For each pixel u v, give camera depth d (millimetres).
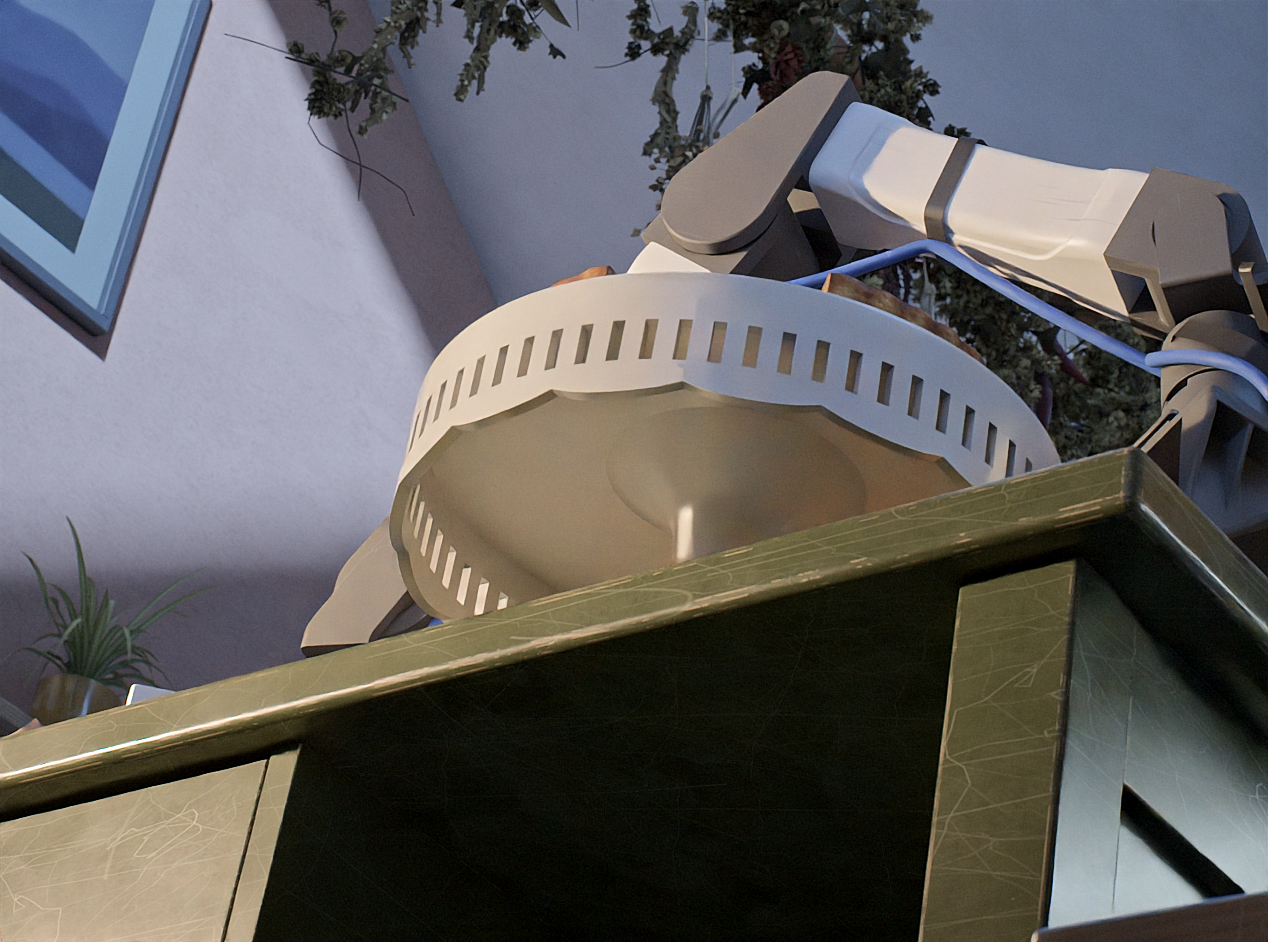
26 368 5699
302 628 6055
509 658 1478
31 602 5564
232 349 6111
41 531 5625
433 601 1638
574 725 1511
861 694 1450
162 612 5403
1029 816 1277
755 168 1836
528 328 1520
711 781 1529
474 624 1502
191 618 5843
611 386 1473
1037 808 1277
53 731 1645
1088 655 1322
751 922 1629
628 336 1487
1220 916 1011
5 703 5158
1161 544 1327
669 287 1499
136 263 5977
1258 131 5878
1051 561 1345
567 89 6531
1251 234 1716
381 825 1591
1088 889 1274
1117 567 1343
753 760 1509
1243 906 1008
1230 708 1405
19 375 5682
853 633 1413
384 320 6467
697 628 1431
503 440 1616
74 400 5767
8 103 5813
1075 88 6020
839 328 1488
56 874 1618
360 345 6392
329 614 1752
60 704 5292
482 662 1486
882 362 1487
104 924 1575
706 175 1845
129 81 6066
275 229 6293
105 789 1633
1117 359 4669
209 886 1546
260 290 6214
